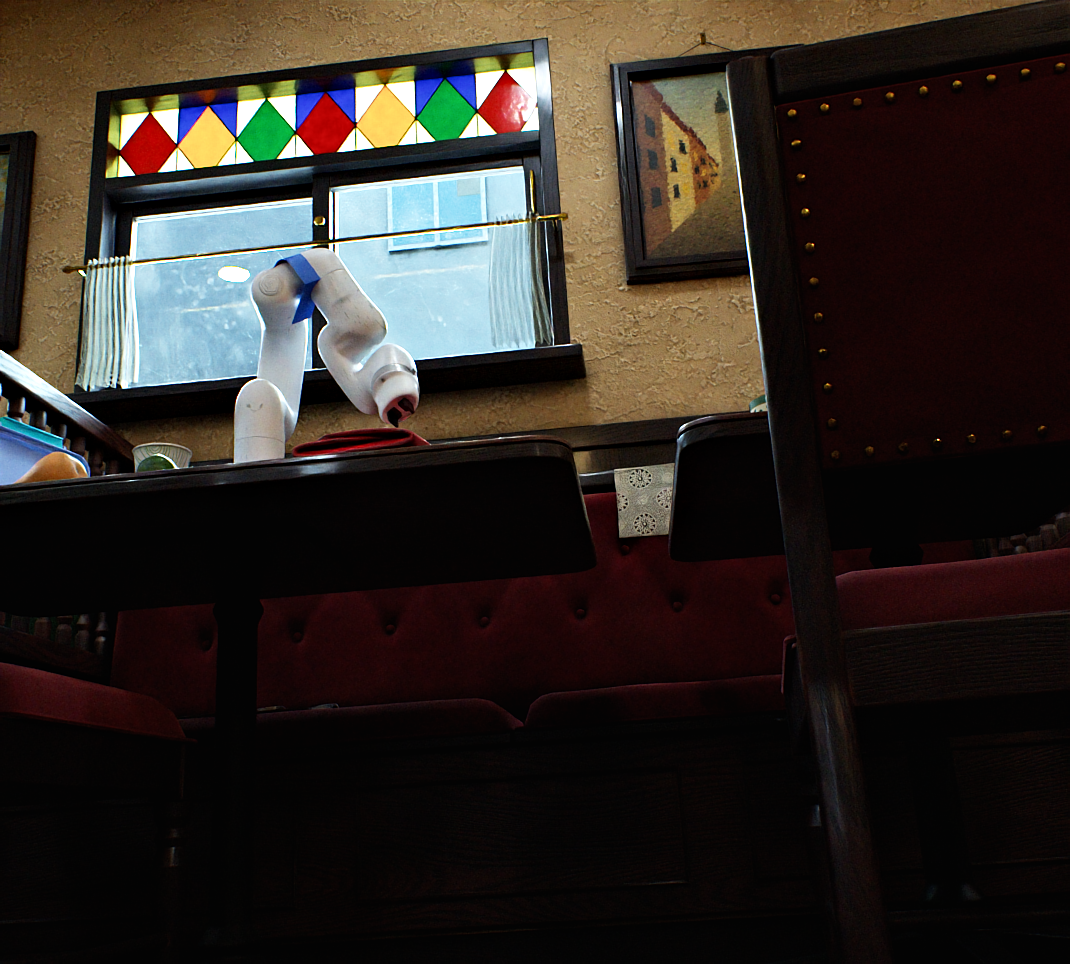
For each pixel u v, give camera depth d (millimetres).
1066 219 825
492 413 2465
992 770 1605
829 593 823
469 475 1264
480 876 1631
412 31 2804
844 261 855
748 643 2097
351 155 2709
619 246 2560
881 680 803
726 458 1263
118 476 1270
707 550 1695
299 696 2149
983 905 1283
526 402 2465
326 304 1810
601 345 2489
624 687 1715
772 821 1614
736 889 1591
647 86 2668
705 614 2127
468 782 1670
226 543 1436
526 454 1225
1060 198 827
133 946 1214
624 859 1618
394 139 2782
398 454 1244
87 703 1160
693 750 1655
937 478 1352
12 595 1693
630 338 2487
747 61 877
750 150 871
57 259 2703
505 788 1666
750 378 2429
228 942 1353
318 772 1701
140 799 1716
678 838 1620
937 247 840
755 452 1249
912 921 963
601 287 2533
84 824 1713
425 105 2804
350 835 1668
